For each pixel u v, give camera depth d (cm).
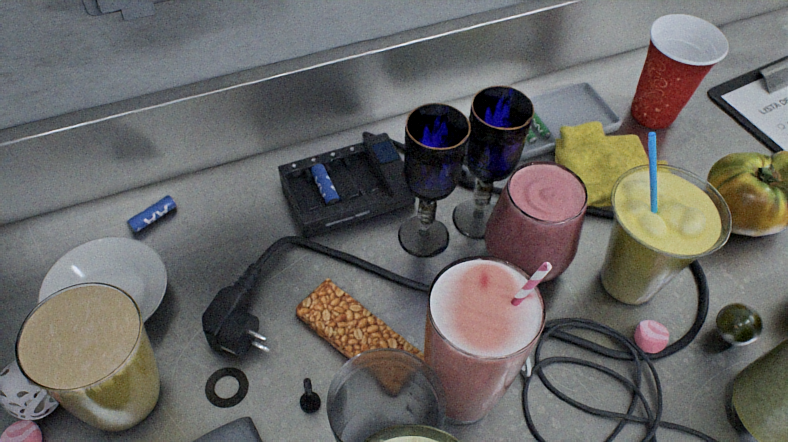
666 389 59.2
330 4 65.8
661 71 71.6
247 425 54.3
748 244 68.9
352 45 69.8
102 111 62.9
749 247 68.7
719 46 71.8
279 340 60.7
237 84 65.7
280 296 63.4
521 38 76.7
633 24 82.8
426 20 72.2
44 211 67.8
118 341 47.4
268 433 55.7
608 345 61.6
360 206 66.8
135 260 63.5
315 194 68.7
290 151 74.2
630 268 59.0
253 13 63.1
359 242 67.4
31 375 45.6
